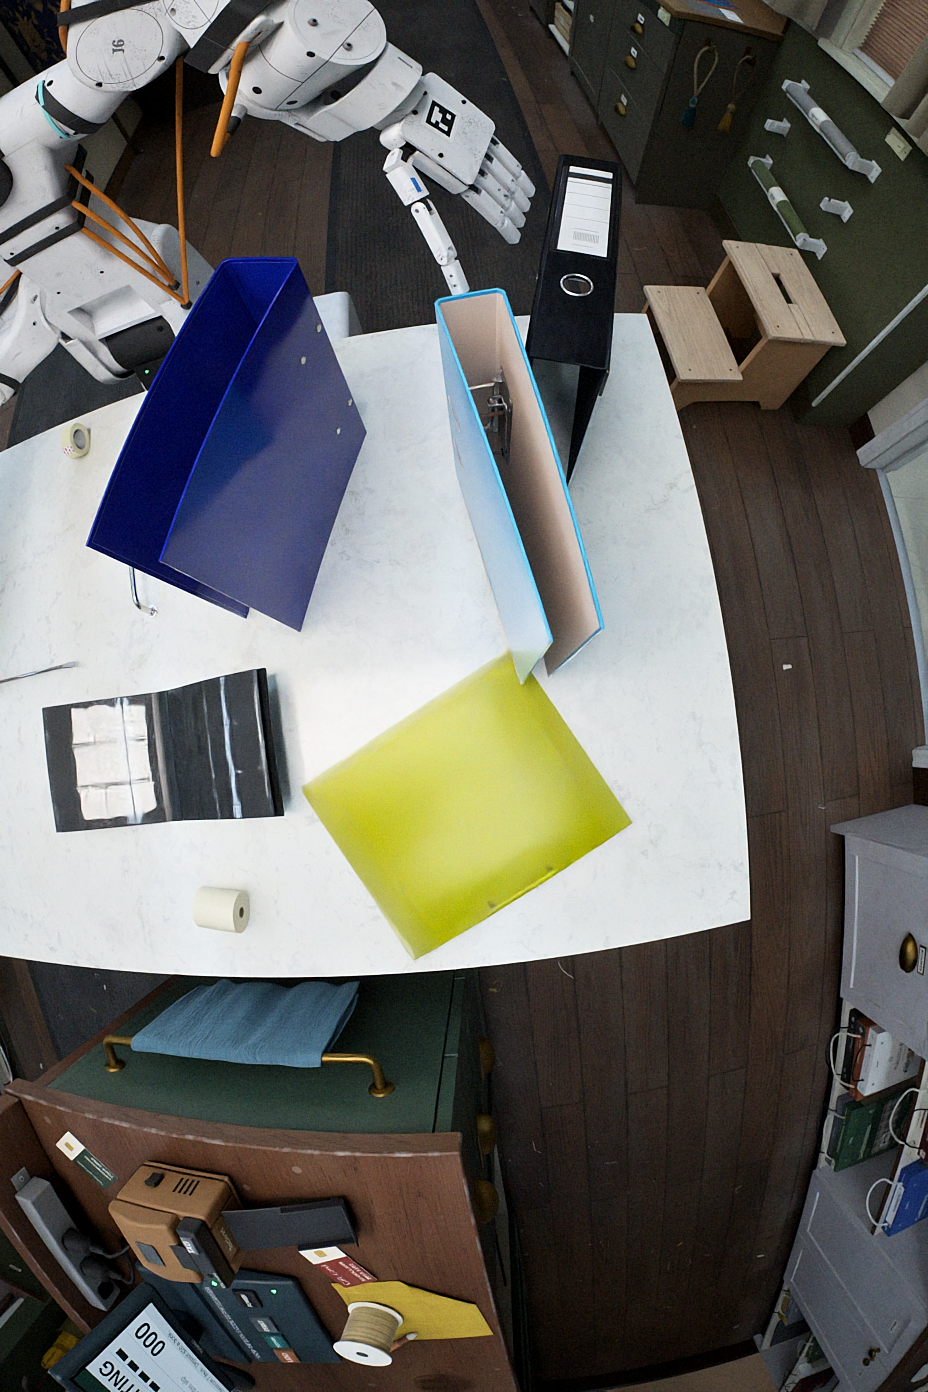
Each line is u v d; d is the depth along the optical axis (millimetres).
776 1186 1294
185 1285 365
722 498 1389
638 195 1398
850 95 583
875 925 1108
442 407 677
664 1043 1326
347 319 1036
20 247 347
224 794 610
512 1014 1332
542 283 390
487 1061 957
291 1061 557
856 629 1374
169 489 428
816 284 1011
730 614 1376
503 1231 1118
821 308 1007
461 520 670
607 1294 1272
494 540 474
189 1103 507
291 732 659
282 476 490
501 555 457
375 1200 424
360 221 1432
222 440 369
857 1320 682
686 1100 1316
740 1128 1309
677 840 653
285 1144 435
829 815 1352
